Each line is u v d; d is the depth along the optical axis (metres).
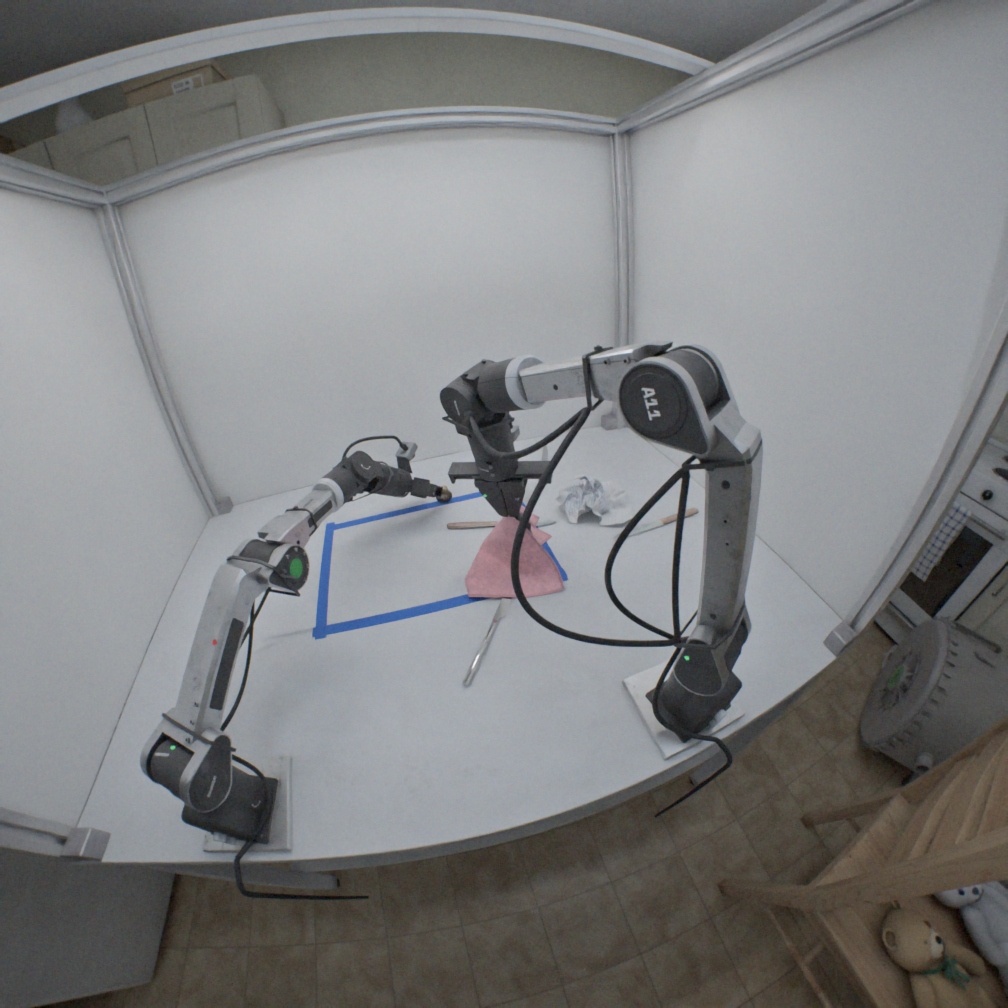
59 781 0.247
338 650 0.553
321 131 0.507
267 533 0.442
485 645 0.550
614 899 0.694
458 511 0.847
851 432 0.435
